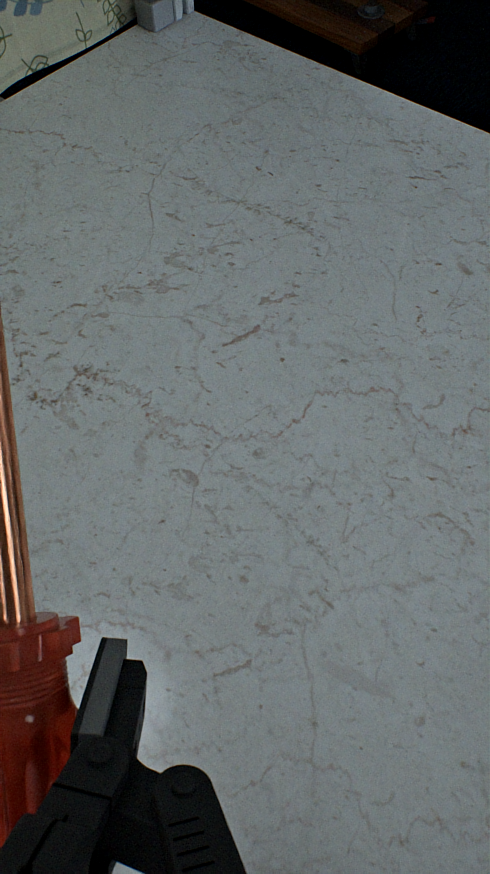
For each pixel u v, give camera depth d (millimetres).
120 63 674
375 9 2241
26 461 425
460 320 482
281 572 382
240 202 557
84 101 640
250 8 2555
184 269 516
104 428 438
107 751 142
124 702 165
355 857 308
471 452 422
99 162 589
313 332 479
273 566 384
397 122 612
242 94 641
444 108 2183
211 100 637
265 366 463
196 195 563
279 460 422
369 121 614
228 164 584
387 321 483
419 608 369
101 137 609
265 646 360
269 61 671
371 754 330
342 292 499
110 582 381
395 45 2394
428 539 391
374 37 2185
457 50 2367
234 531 396
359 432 432
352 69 2318
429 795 321
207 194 563
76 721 152
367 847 310
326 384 454
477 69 2300
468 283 502
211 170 580
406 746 332
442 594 373
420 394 447
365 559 385
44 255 527
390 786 323
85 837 121
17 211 556
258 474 417
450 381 453
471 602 370
